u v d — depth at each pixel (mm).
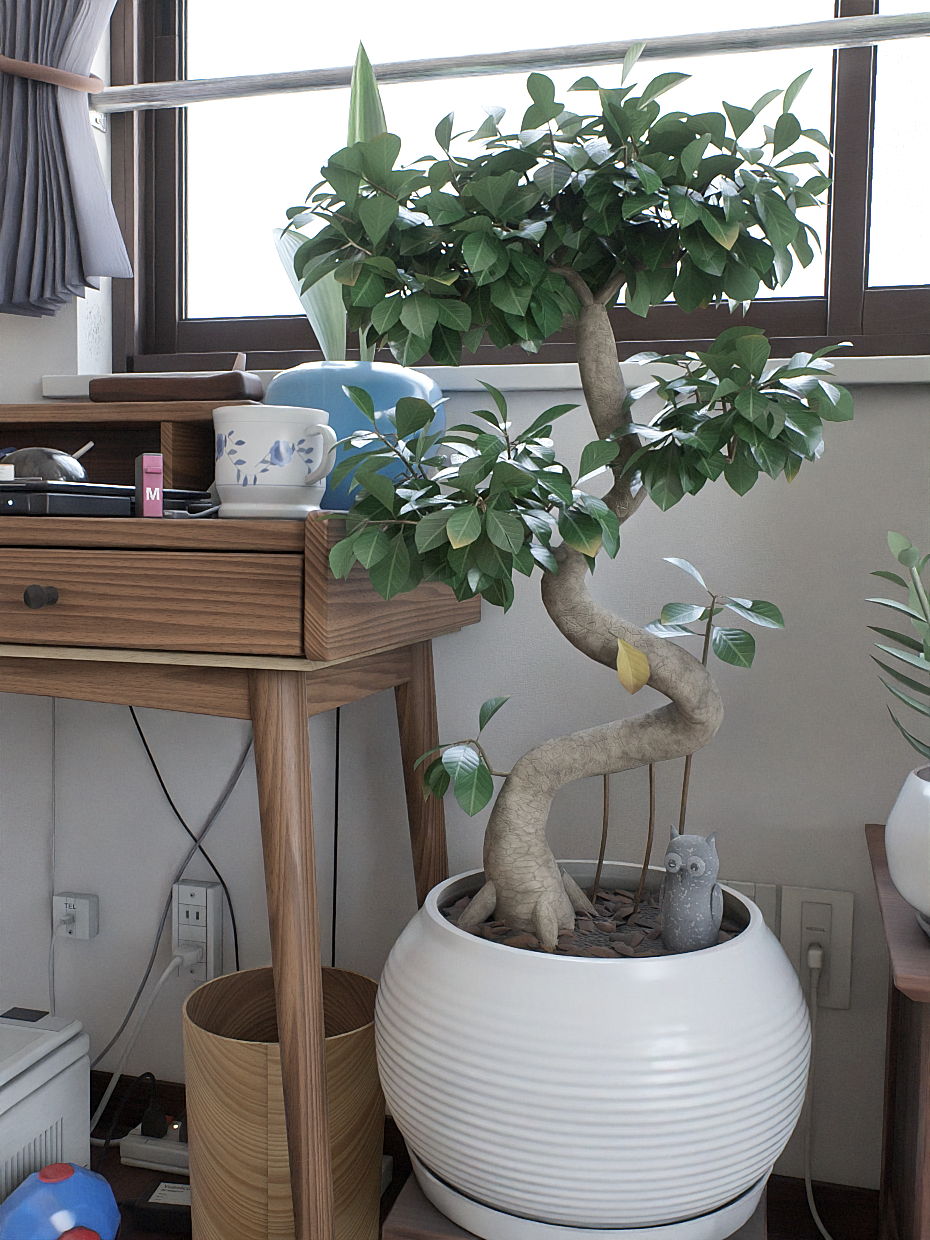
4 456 1107
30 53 1234
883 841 1102
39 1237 1083
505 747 1292
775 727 1215
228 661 901
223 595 886
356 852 1347
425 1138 840
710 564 1222
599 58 1242
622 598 1248
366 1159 1084
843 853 1205
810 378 825
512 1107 787
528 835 923
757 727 1220
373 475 798
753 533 1208
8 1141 1159
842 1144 1223
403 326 846
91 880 1441
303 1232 915
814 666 1201
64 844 1448
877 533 1177
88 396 1381
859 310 1245
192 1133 1081
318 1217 914
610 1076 776
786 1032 837
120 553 907
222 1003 1177
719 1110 790
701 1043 791
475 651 1294
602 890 1034
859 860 1201
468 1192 836
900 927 859
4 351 1427
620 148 787
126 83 1439
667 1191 791
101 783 1429
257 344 1472
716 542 1219
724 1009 808
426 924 898
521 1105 785
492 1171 803
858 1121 1217
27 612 932
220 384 1257
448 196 832
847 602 1188
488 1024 804
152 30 1474
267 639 879
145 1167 1341
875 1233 1211
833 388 836
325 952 1365
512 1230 821
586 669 1263
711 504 1218
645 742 915
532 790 930
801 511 1195
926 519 1164
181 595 895
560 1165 782
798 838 1216
